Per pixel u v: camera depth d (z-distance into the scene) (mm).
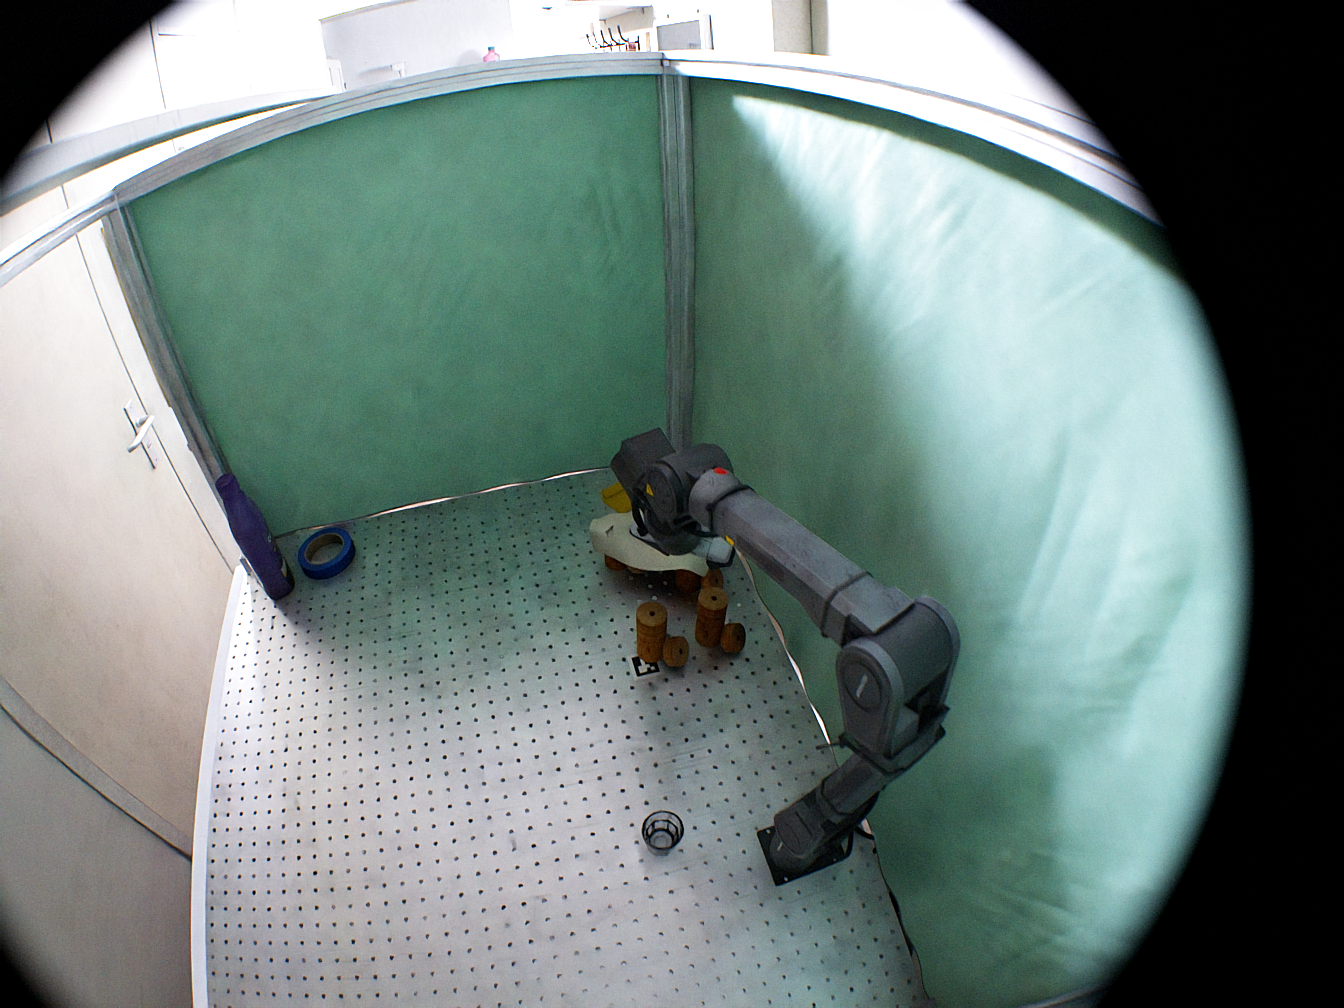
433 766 822
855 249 492
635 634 949
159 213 675
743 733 815
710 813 741
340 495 1145
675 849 713
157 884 936
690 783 774
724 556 737
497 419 1107
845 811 507
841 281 538
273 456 1055
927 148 334
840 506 661
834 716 765
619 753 815
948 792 501
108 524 1059
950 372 414
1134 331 215
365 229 806
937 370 430
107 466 1068
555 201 837
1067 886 314
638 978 602
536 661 931
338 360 954
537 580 1042
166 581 1287
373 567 1097
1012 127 215
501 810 771
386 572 1086
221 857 723
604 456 1208
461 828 756
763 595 957
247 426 997
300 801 789
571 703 876
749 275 738
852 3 596
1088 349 259
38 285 767
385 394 1023
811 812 551
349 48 3339
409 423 1075
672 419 1125
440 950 640
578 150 779
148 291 732
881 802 656
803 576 449
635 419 1166
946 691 410
